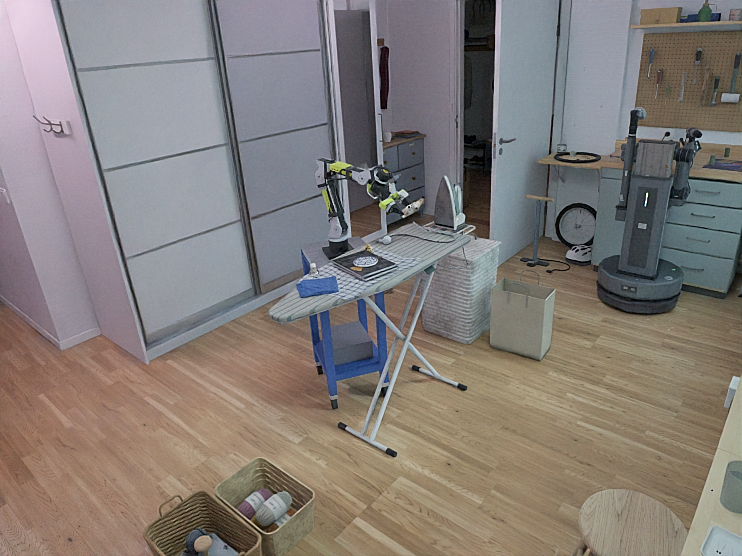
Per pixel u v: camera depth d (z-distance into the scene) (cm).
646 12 353.2
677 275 337.4
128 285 309.0
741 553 104.5
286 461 240.4
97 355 336.0
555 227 459.1
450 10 466.3
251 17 326.8
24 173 305.3
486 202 591.5
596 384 278.3
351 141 413.8
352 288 201.3
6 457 251.8
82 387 303.8
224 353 329.7
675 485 213.2
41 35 259.7
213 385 298.7
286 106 363.7
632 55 386.7
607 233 384.7
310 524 202.2
